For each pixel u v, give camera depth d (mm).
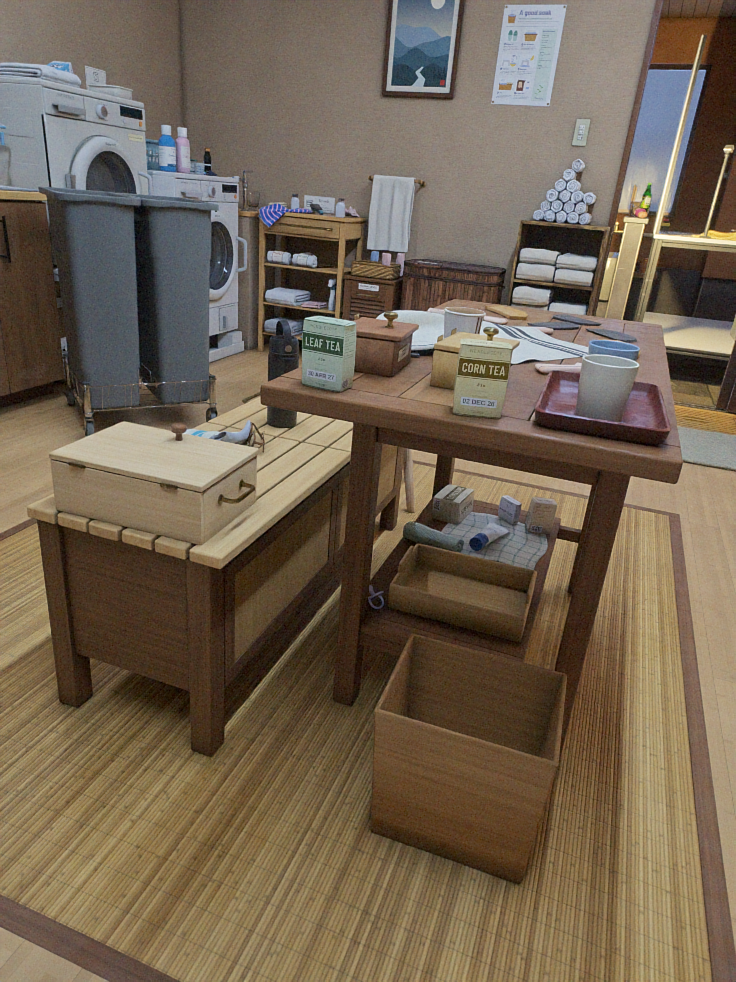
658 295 6771
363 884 1047
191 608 1133
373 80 3798
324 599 1755
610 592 1903
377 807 1101
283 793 1189
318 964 936
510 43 3512
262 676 1463
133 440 1202
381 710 1020
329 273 4272
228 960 933
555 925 1014
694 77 3800
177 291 2598
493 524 1747
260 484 1328
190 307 2646
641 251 6725
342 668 1369
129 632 1222
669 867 1120
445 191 3865
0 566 1783
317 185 4108
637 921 1030
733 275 6280
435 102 3727
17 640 1512
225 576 1145
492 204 3803
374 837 1124
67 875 1026
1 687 1375
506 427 792
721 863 1134
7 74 2799
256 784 1202
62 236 2417
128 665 1254
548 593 1870
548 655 1613
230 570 1157
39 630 1550
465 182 3813
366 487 1203
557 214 3561
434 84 3687
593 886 1076
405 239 3943
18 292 2785
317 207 3964
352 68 3815
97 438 1197
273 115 4056
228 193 3797
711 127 6198
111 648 1254
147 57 3872
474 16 3528
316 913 1000
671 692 1525
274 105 4034
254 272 4161
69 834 1087
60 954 925
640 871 1107
